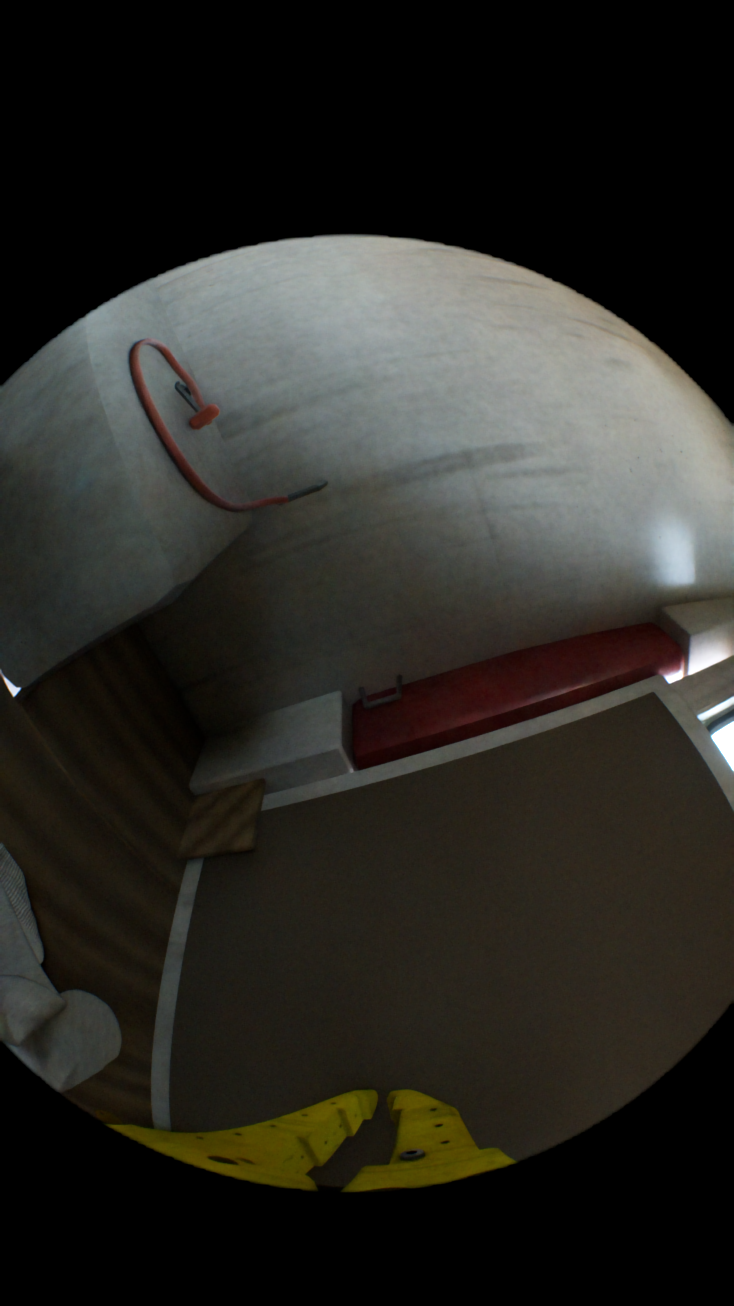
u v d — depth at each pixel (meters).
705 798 0.261
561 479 0.392
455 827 0.368
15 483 0.172
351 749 0.525
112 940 0.294
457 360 0.319
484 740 0.454
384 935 0.306
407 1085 0.189
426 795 0.410
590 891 0.263
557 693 0.451
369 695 0.572
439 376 0.337
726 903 0.174
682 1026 0.112
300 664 0.547
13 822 0.237
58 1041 0.150
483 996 0.234
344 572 0.480
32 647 0.248
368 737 0.504
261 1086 0.208
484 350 0.302
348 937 0.315
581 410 0.324
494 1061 0.185
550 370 0.298
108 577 0.226
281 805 0.486
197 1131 0.153
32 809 0.264
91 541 0.210
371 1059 0.217
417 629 0.521
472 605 0.502
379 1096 0.186
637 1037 0.138
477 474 0.408
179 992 0.302
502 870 0.315
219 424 0.370
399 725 0.501
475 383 0.336
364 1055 0.221
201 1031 0.262
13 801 0.244
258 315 0.276
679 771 0.299
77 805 0.321
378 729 0.509
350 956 0.299
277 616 0.510
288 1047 0.240
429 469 0.409
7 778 0.244
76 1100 0.086
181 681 0.558
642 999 0.165
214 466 0.320
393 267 0.214
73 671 0.360
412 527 0.449
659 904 0.220
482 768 0.410
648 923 0.214
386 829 0.395
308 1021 0.258
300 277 0.232
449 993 0.246
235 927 0.354
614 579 0.452
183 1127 0.155
